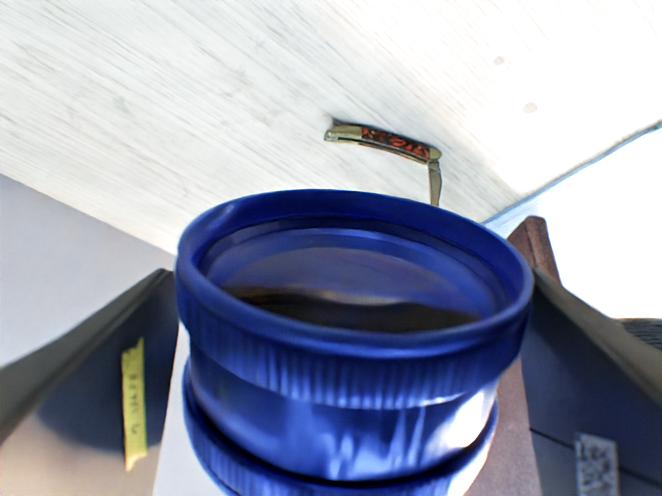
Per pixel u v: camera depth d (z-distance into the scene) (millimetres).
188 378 90
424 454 72
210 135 333
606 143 334
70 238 396
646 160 340
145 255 441
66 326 365
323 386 63
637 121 317
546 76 292
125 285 414
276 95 307
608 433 60
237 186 373
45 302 361
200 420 81
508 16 262
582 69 287
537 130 326
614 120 317
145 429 78
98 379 64
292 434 69
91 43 275
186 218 403
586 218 393
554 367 75
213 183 370
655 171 348
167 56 284
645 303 502
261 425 71
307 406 67
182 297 73
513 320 69
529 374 85
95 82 297
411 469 73
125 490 71
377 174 362
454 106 312
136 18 264
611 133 326
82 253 399
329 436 68
